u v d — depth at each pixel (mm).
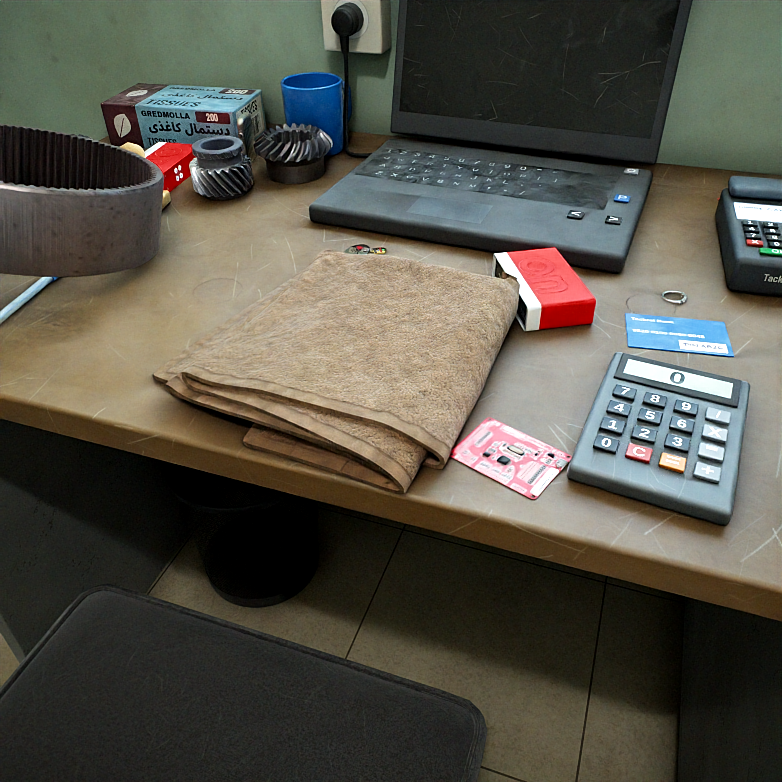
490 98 905
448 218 765
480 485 484
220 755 640
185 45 1072
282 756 641
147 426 538
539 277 653
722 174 906
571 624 1261
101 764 627
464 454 507
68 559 1105
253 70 1059
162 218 831
